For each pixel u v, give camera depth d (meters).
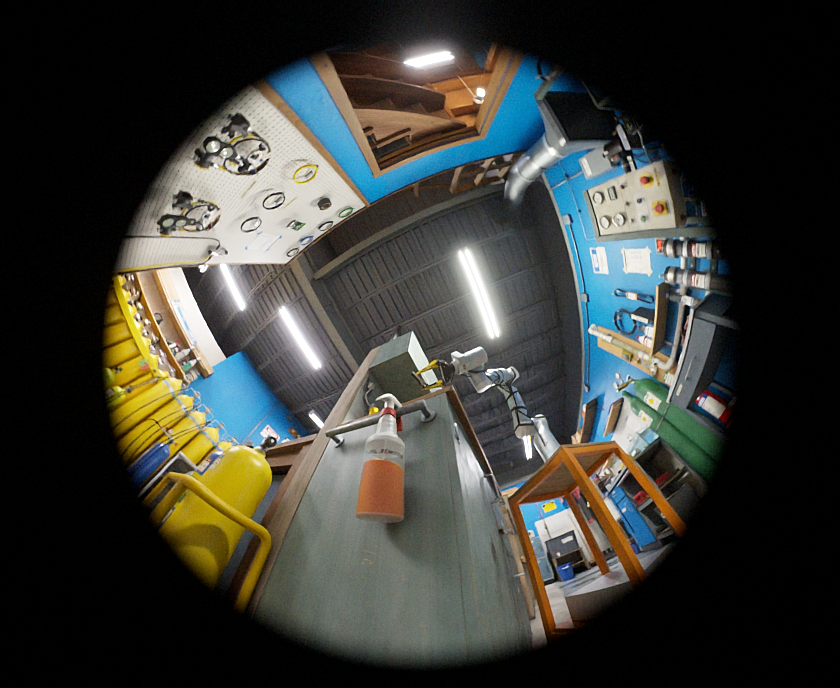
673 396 0.565
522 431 0.942
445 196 2.940
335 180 0.935
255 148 0.362
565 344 2.884
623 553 0.158
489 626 0.085
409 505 0.279
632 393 1.364
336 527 0.269
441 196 2.970
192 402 1.285
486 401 3.545
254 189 0.581
